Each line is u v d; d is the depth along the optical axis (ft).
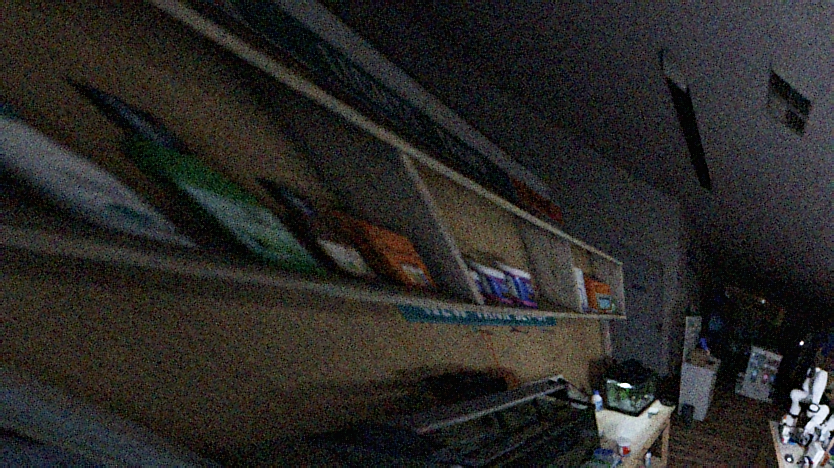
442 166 2.125
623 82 6.071
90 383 1.676
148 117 1.494
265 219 1.663
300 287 1.668
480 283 2.641
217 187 1.578
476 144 6.833
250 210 1.634
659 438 9.595
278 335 1.980
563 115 8.947
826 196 6.403
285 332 1.996
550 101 8.597
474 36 7.904
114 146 1.662
